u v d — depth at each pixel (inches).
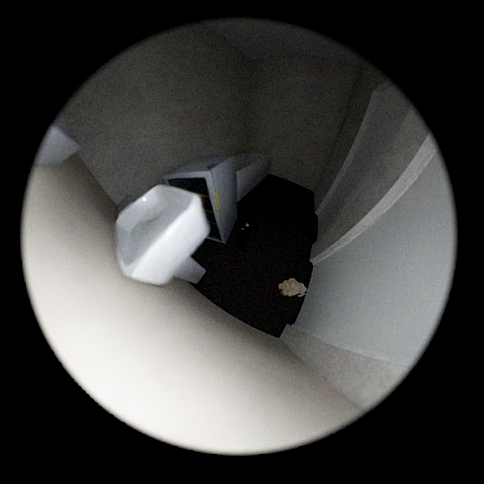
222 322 18.51
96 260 3.96
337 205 33.50
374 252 9.75
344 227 21.87
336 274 20.76
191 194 13.24
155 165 29.28
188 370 2.98
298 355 11.16
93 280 2.58
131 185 24.11
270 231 50.59
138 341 2.65
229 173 28.36
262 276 38.04
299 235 49.06
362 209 14.42
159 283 10.51
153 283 9.66
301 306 29.44
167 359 2.96
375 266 8.49
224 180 26.82
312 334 14.52
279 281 36.45
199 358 4.91
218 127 42.11
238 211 58.92
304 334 15.37
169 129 23.29
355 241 17.31
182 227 11.04
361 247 14.34
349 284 13.98
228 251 44.57
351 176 23.02
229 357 6.99
